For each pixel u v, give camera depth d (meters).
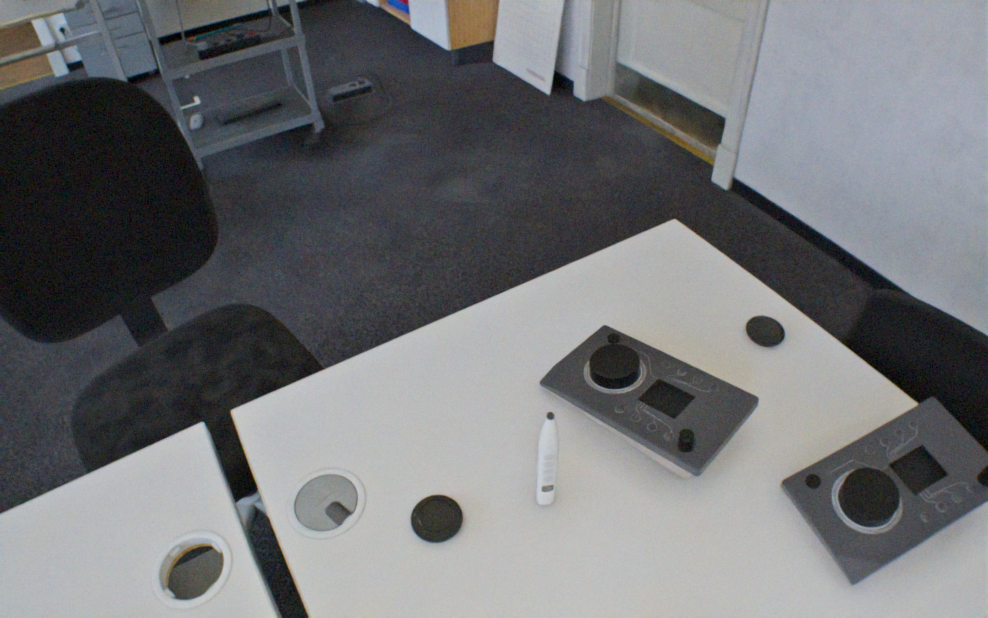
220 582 0.621
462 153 2.729
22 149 0.936
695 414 0.721
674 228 1.077
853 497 0.630
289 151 2.811
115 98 1.011
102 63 3.418
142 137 1.055
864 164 1.887
